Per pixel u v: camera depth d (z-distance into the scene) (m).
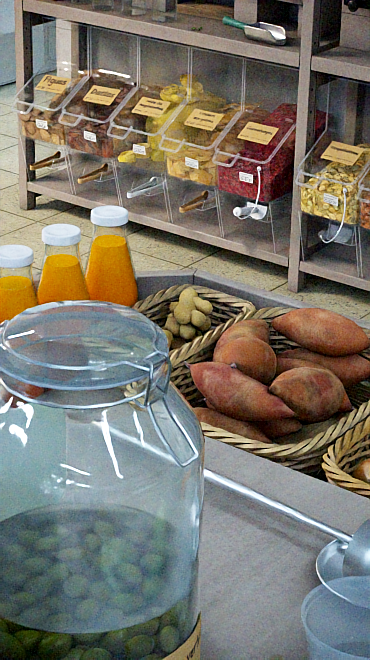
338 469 1.661
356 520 1.315
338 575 1.229
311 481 1.375
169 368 0.958
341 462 1.716
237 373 1.767
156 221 4.543
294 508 1.331
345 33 4.084
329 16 4.189
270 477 1.380
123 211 2.070
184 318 2.032
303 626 1.171
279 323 1.974
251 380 1.763
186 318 2.032
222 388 1.759
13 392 0.957
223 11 4.366
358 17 4.042
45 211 4.870
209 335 1.974
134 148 4.428
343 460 1.721
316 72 4.060
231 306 2.118
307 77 4.037
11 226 4.739
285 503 1.338
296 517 1.281
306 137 4.106
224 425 1.772
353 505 1.338
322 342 1.929
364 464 1.690
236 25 4.178
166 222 4.522
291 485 1.367
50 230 1.997
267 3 4.270
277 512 1.296
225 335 1.945
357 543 1.180
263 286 4.339
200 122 4.330
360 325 2.031
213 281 2.164
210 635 1.158
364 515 1.323
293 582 1.226
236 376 1.763
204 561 1.251
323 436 1.736
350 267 4.224
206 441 1.439
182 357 1.919
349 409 1.905
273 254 4.309
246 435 1.766
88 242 4.627
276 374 1.930
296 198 4.193
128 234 4.697
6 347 0.959
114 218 2.045
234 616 1.181
